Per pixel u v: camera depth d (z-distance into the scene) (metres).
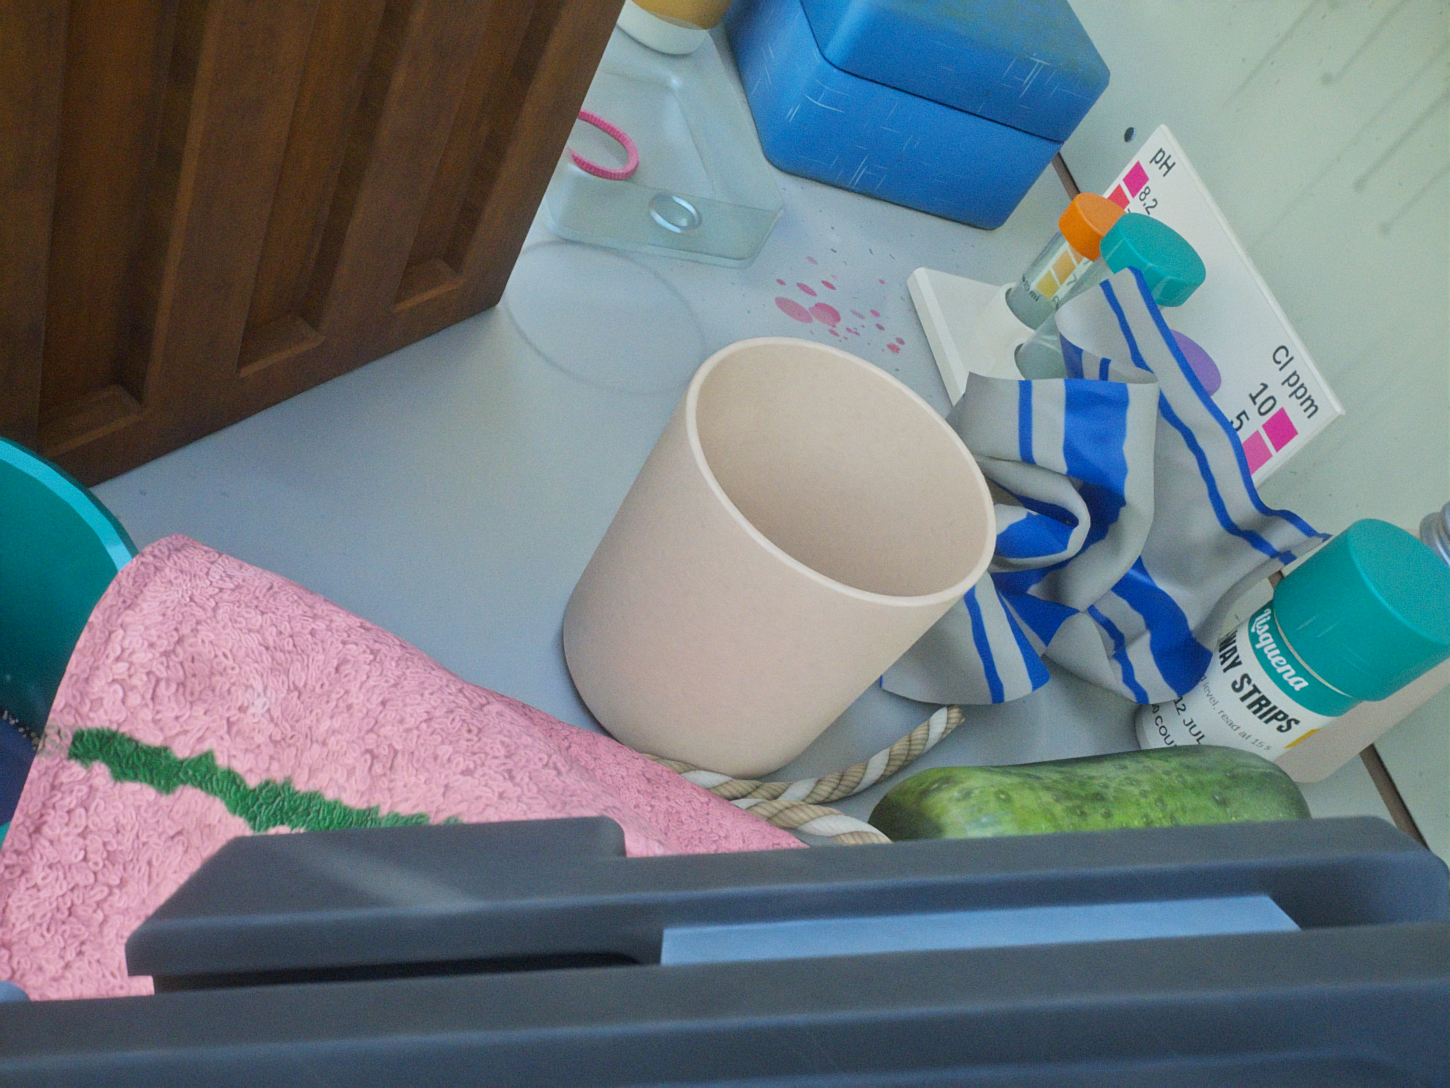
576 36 0.328
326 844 0.097
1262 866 0.085
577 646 0.325
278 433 0.342
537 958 0.089
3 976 0.157
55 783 0.162
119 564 0.193
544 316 0.418
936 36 0.497
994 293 0.530
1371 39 0.508
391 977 0.089
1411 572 0.356
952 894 0.085
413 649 0.167
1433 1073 0.068
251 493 0.327
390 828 0.100
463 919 0.085
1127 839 0.089
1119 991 0.069
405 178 0.315
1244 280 0.436
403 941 0.085
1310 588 0.359
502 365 0.396
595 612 0.315
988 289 0.530
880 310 0.508
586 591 0.323
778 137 0.529
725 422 0.328
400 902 0.086
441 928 0.085
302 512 0.330
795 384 0.324
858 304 0.503
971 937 0.081
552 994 0.072
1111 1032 0.068
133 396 0.301
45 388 0.283
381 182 0.308
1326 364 0.507
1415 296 0.476
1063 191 0.650
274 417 0.345
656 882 0.087
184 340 0.293
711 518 0.270
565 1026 0.068
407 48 0.279
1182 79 0.600
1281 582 0.375
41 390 0.283
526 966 0.089
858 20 0.488
